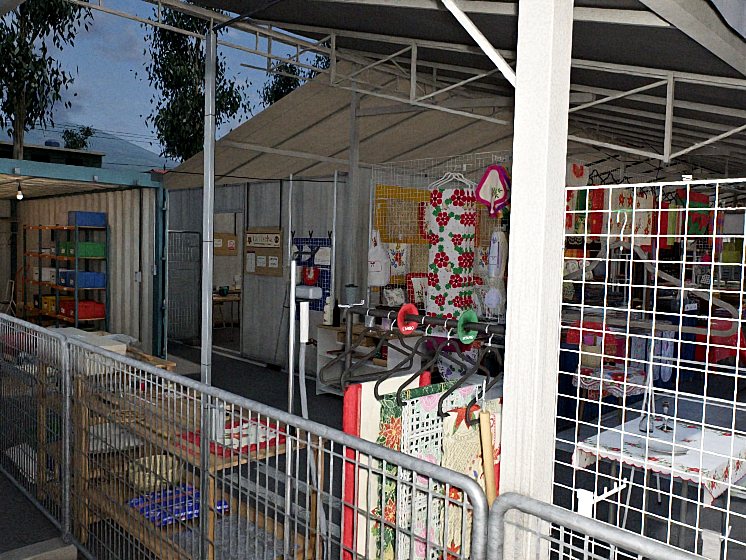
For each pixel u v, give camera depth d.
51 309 9.129
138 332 8.105
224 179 11.375
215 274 12.517
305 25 5.569
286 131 9.434
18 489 4.107
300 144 10.057
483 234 8.643
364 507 2.020
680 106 4.454
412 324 2.033
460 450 1.713
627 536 1.108
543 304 1.257
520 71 1.270
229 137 9.337
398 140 10.487
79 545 3.075
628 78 3.936
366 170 7.494
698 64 3.028
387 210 7.294
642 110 5.892
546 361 1.278
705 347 8.212
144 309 7.909
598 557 1.157
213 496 2.417
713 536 1.149
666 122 3.305
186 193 10.276
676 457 2.822
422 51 5.285
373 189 7.595
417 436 1.814
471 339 1.860
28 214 11.332
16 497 3.980
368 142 10.432
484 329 1.791
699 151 7.955
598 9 2.389
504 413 1.313
